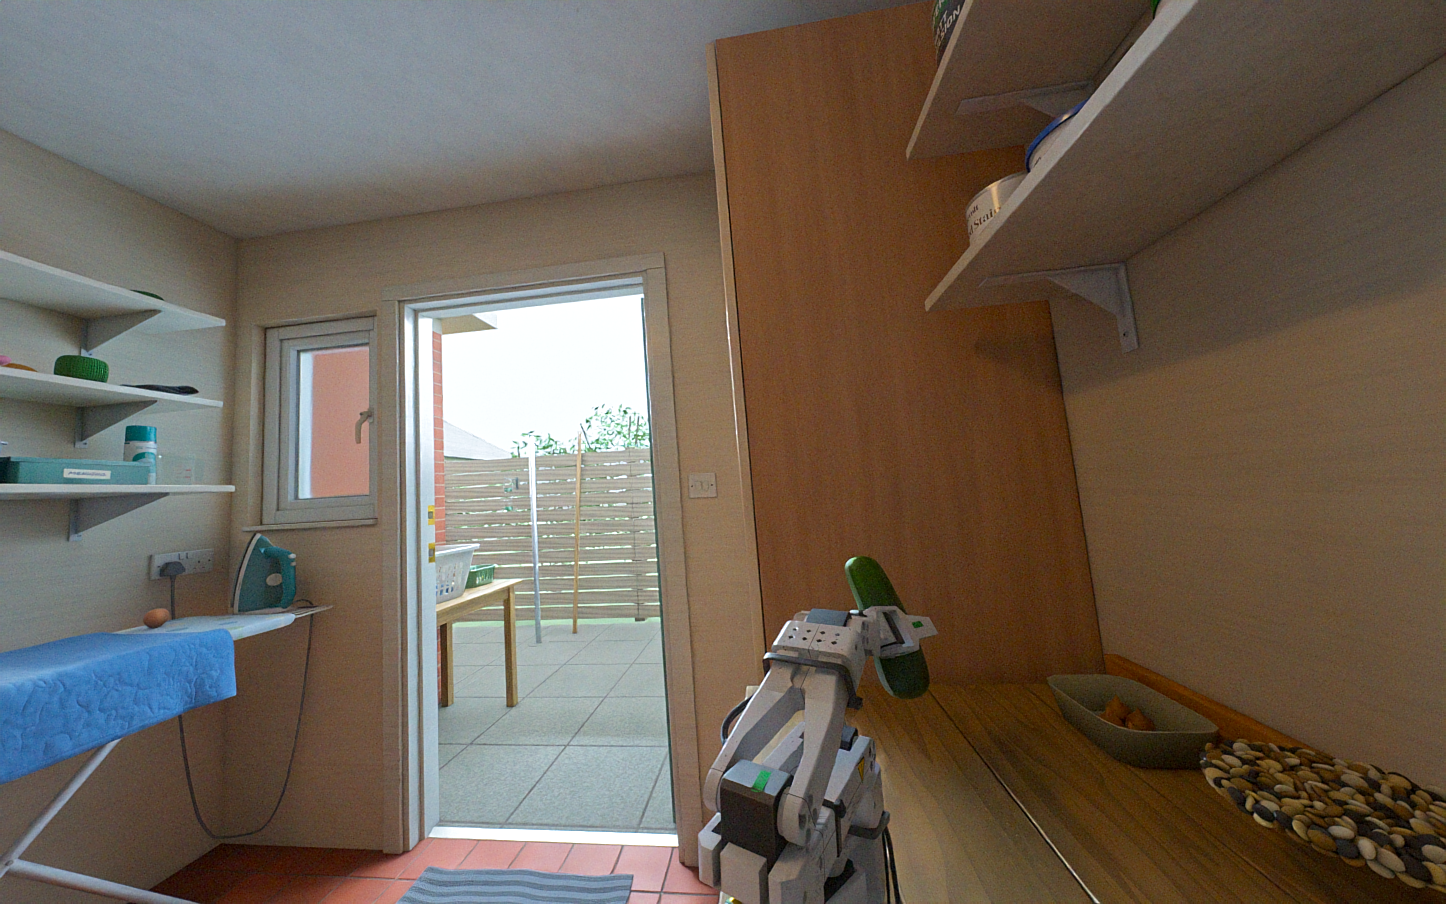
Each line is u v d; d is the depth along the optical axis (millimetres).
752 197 744
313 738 1401
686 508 1316
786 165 741
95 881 967
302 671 1426
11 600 1065
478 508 3889
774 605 682
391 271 1513
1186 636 492
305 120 1138
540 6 909
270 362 1589
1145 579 540
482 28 944
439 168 1325
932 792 404
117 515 1156
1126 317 528
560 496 3805
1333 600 358
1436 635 303
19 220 1126
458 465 3948
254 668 1448
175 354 1404
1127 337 529
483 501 3889
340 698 1402
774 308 723
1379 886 292
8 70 973
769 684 270
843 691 263
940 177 707
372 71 1022
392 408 1452
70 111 1076
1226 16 245
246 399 1541
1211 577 457
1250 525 416
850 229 718
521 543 3812
